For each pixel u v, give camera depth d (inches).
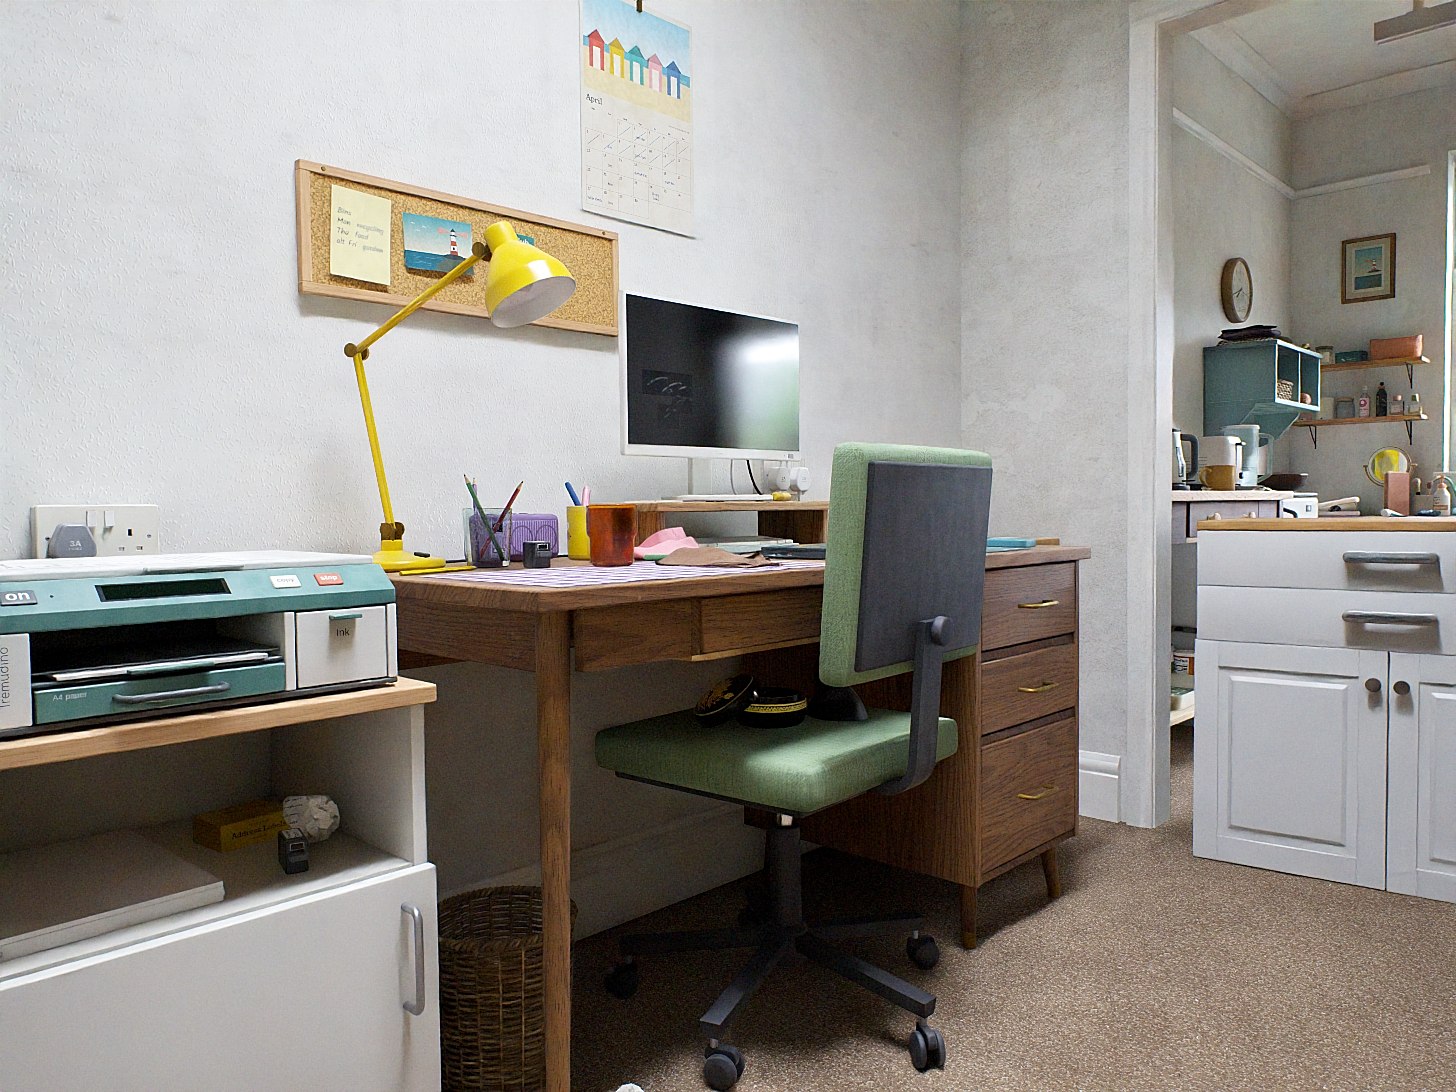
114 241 56.45
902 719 69.20
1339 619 88.46
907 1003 61.70
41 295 54.06
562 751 49.43
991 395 115.74
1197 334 169.79
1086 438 108.33
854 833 82.53
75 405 55.26
